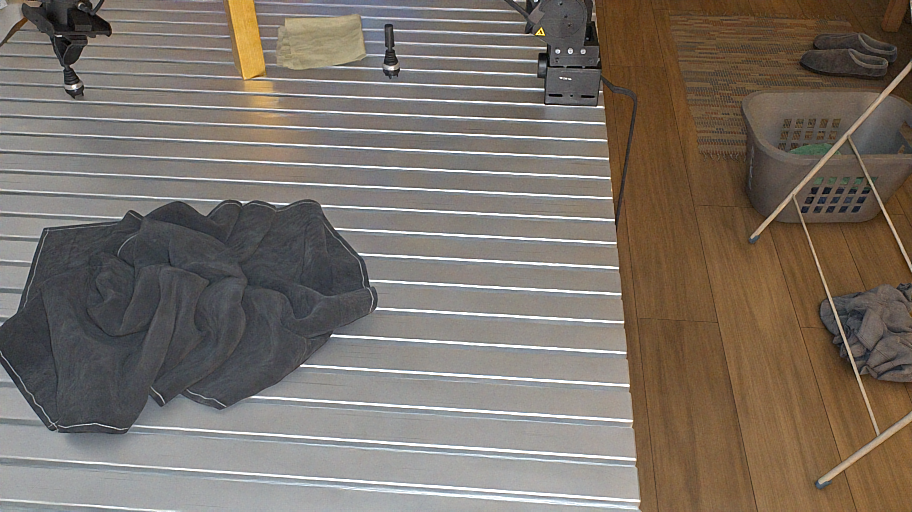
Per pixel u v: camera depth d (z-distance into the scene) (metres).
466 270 1.038
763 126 2.324
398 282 1.024
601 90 1.358
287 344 0.898
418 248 1.069
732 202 2.320
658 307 2.016
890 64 2.865
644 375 1.858
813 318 1.987
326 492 0.804
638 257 2.151
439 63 1.426
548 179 1.178
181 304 0.907
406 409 0.884
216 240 1.023
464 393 0.893
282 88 1.366
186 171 1.195
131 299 0.949
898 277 2.092
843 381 1.843
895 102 2.252
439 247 1.070
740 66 2.878
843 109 2.301
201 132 1.270
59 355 0.891
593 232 1.091
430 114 1.306
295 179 1.180
